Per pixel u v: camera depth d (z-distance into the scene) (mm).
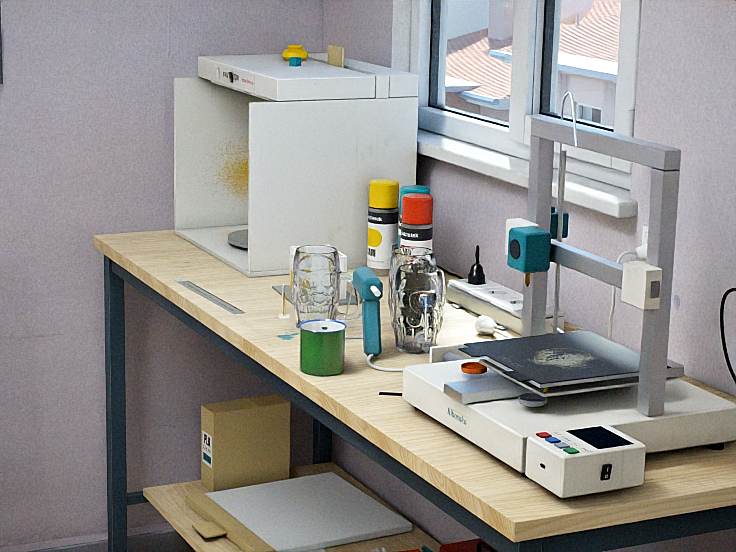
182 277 3539
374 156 3615
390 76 3591
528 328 2721
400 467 2569
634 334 3041
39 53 3900
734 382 2783
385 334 3119
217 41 4086
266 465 4110
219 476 4052
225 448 4043
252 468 4092
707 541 2889
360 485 4136
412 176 3668
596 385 2492
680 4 2835
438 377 2605
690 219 2858
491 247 3501
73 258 4047
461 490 2329
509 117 3477
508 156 3477
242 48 4118
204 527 3803
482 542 3428
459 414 2496
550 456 2264
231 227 4015
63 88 3943
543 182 2664
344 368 2890
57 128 3958
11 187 3941
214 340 3305
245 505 3926
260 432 4081
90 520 4221
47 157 3963
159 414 4239
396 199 3564
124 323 3974
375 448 2647
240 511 3887
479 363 2624
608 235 3093
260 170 3505
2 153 3914
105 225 4064
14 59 3877
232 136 3984
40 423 4104
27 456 4109
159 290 3513
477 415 2446
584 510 2247
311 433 4447
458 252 3636
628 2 3014
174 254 3759
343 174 3592
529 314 2715
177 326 4207
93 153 4011
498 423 2394
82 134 3988
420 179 3775
